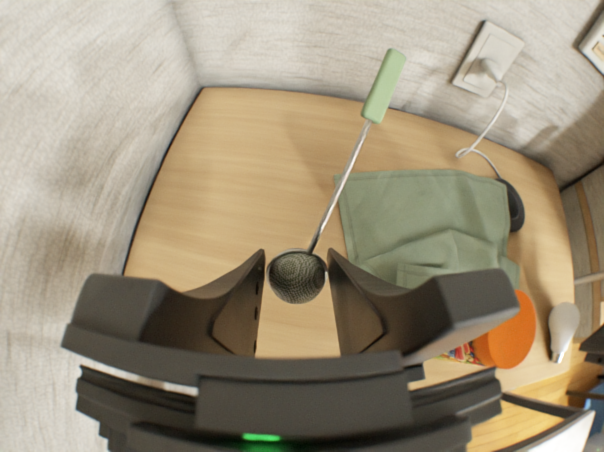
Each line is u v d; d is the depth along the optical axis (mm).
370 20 231
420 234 283
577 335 259
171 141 344
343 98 375
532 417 756
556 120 246
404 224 287
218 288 80
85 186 191
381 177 309
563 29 112
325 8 227
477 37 196
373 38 256
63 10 83
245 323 96
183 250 273
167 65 272
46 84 107
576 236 326
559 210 306
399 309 51
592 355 139
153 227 281
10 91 73
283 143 326
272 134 331
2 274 92
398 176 310
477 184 311
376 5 208
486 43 195
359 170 313
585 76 142
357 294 83
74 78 135
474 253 261
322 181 306
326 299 258
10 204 100
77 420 145
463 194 299
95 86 166
